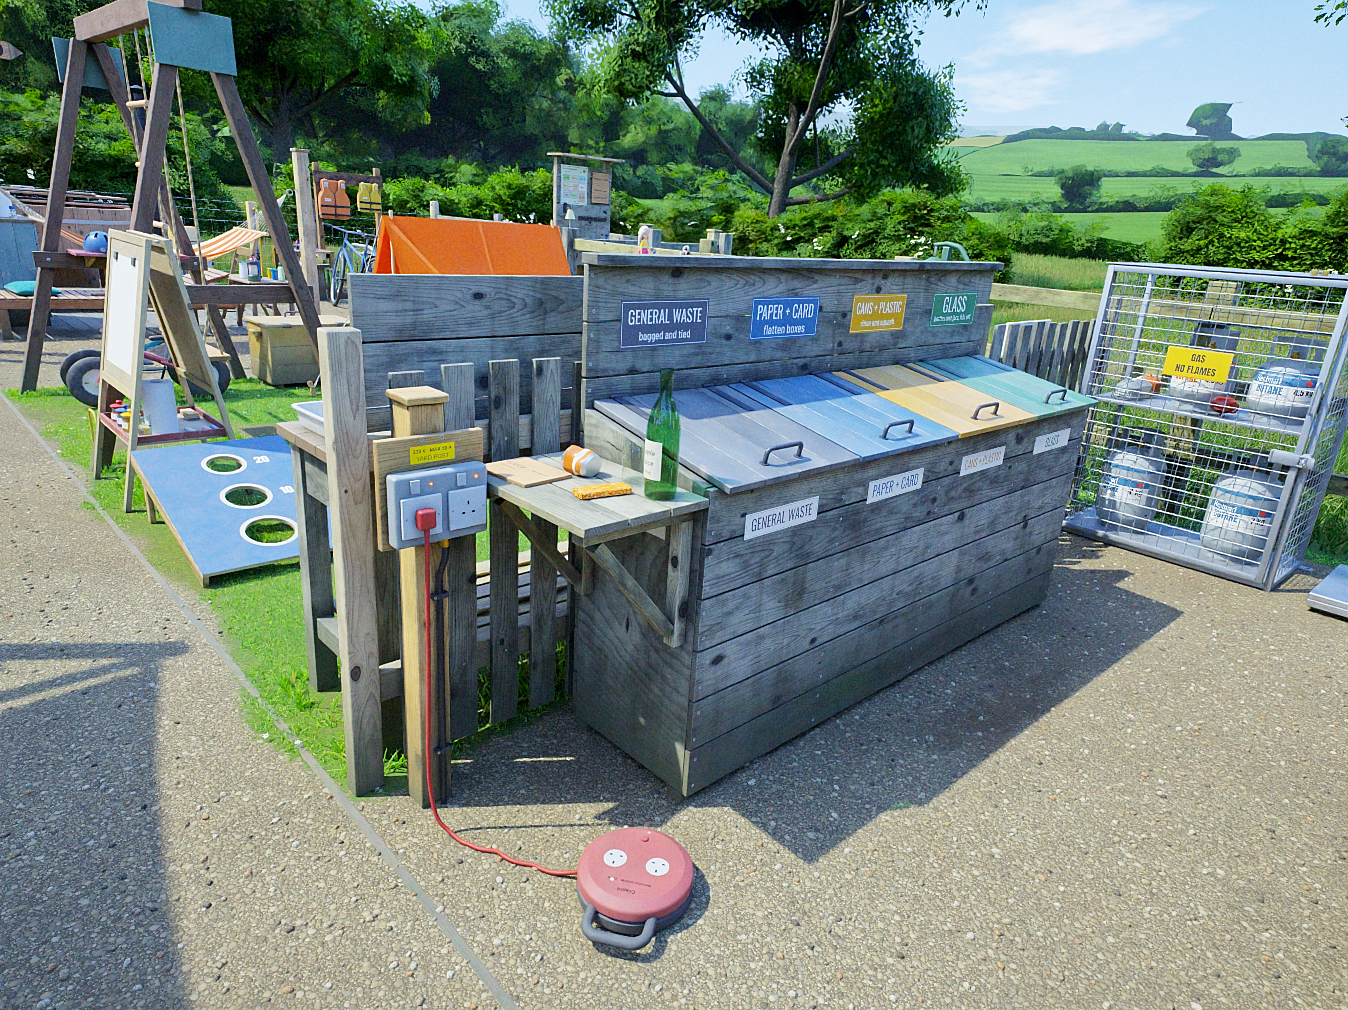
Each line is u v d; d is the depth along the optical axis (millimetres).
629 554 2028
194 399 5537
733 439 2013
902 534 2398
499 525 2062
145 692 2367
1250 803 2223
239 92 26696
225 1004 1496
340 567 1828
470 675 2127
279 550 3160
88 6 45860
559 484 1818
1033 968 1674
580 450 1881
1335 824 2171
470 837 1903
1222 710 2655
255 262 8062
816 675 2286
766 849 1926
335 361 1690
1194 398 3793
